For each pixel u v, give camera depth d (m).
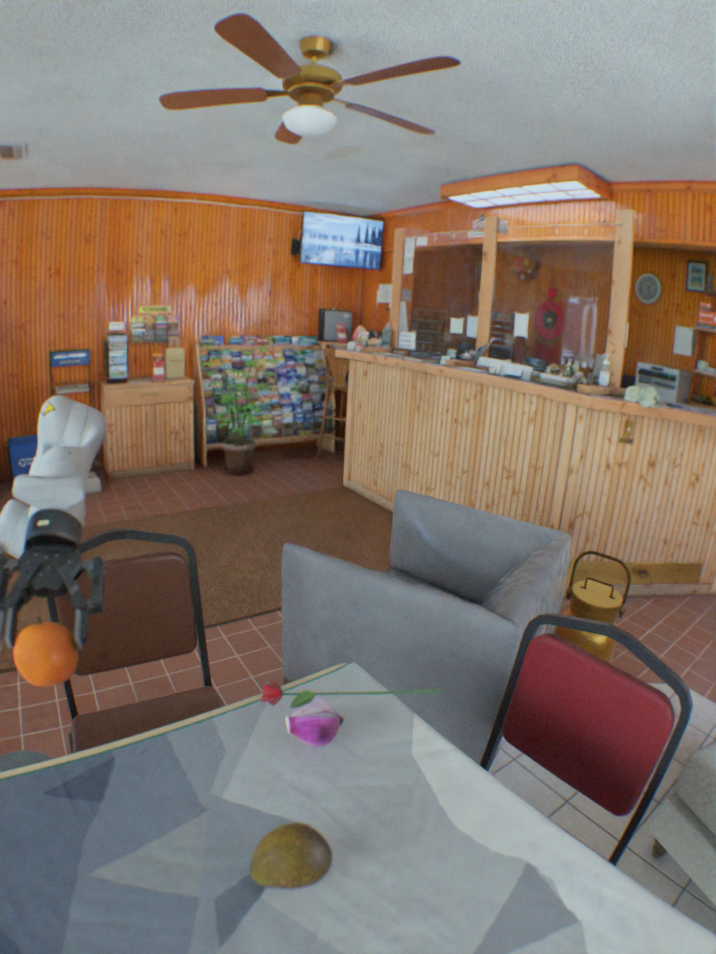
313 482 4.481
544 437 2.674
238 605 2.499
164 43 1.560
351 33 1.562
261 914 0.452
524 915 0.452
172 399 4.310
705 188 2.355
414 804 0.617
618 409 2.325
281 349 5.172
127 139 2.662
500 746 1.249
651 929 0.404
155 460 4.371
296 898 0.476
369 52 1.715
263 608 2.493
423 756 0.702
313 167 3.495
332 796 0.625
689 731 1.683
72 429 0.649
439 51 1.650
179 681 1.925
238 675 2.004
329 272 5.277
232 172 3.616
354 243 4.940
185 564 1.158
